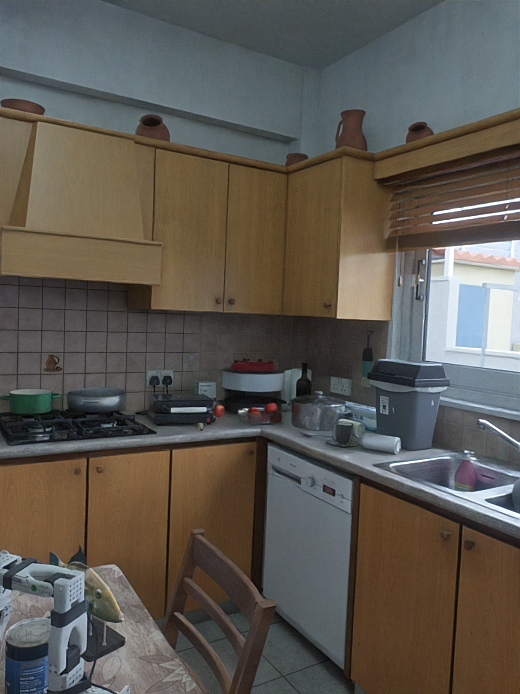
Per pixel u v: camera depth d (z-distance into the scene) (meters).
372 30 2.808
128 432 2.416
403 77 2.730
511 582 1.553
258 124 3.124
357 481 2.097
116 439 2.313
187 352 3.098
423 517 1.824
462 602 1.692
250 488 2.670
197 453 2.512
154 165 2.587
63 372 2.761
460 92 2.442
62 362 2.753
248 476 2.660
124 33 2.709
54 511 2.205
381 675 1.982
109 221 2.381
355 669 2.099
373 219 2.675
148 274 2.469
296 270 2.879
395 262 2.766
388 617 1.955
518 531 1.515
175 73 2.855
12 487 2.118
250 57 3.069
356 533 2.100
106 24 2.663
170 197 2.625
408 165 2.469
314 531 2.329
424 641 1.816
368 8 2.609
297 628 2.550
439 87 2.541
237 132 3.172
